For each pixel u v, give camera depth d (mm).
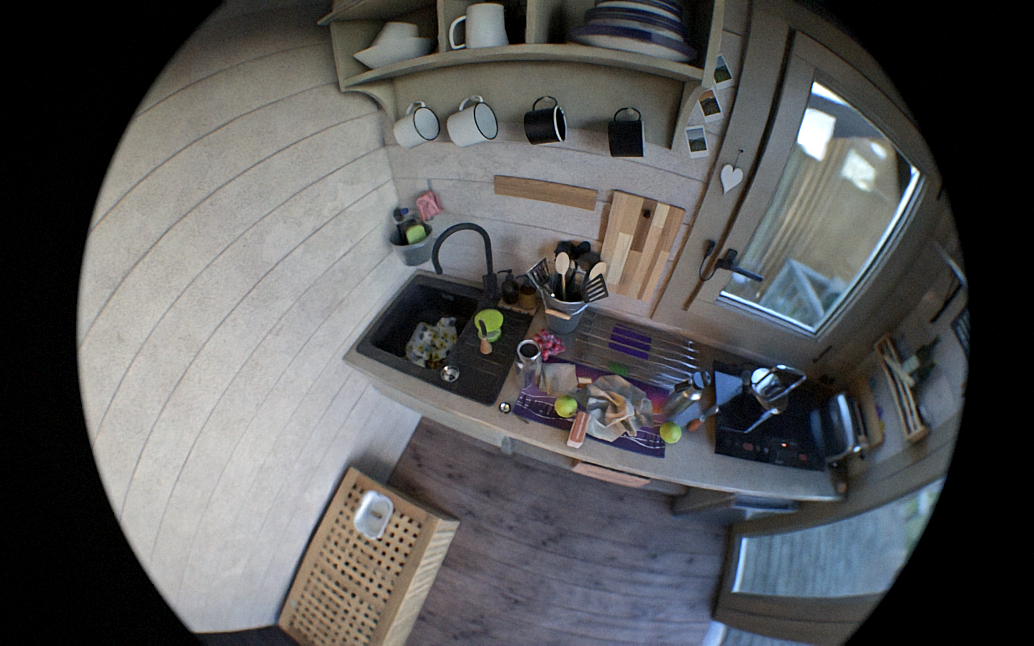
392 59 413
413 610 869
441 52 377
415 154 812
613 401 833
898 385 366
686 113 431
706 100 423
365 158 751
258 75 271
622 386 886
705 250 702
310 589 633
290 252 617
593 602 1017
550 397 865
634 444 761
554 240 922
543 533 1289
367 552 805
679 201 658
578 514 1354
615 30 252
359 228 856
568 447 763
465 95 603
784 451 633
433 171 851
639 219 726
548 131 558
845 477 547
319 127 531
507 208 885
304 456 800
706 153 524
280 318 642
